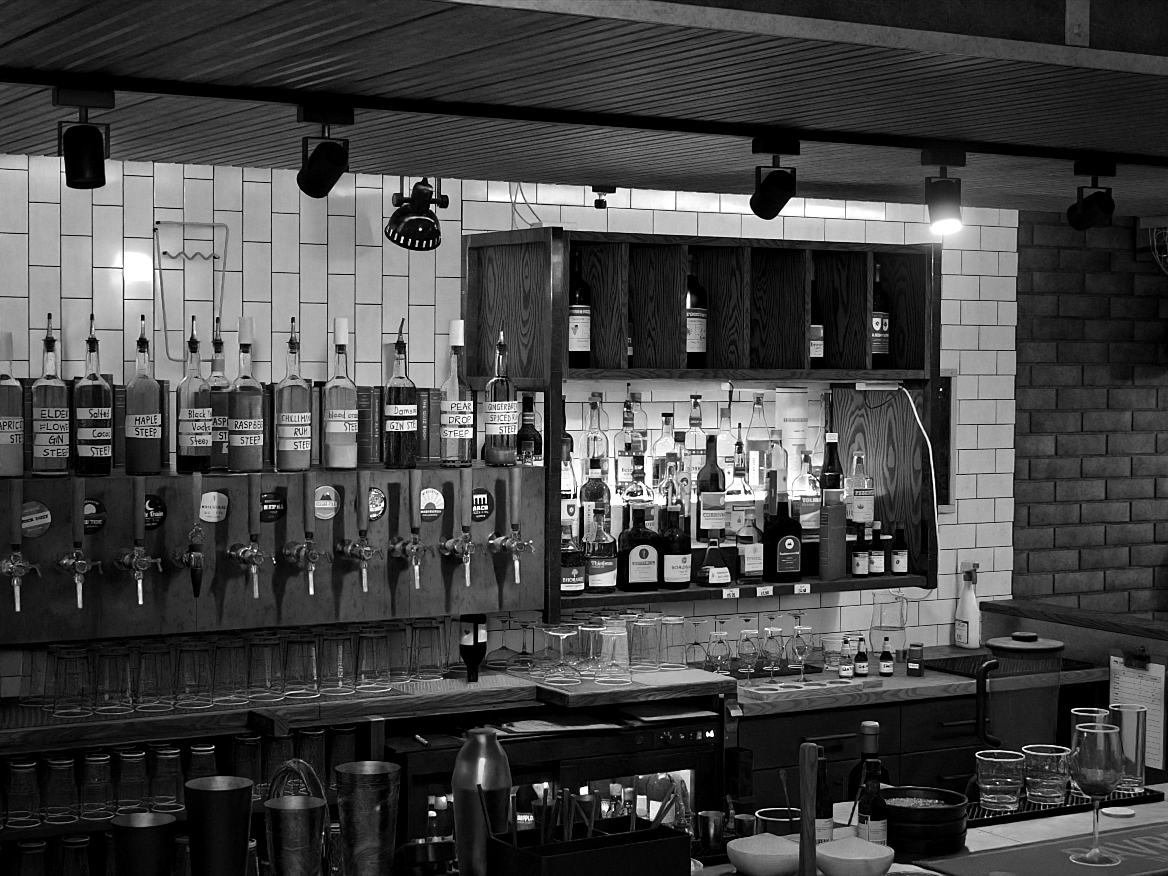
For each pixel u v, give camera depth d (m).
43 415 4.581
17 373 4.998
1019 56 2.676
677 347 5.395
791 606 6.201
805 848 3.002
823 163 4.515
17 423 4.548
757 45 2.799
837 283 5.800
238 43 2.816
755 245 5.490
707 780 5.377
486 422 5.181
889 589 6.047
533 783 5.157
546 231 5.192
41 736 4.615
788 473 6.022
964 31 2.636
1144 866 3.145
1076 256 6.730
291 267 5.346
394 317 5.500
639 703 5.481
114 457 4.990
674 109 3.538
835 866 3.034
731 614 6.093
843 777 5.541
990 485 6.581
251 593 4.823
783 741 5.483
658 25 2.653
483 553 5.021
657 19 2.395
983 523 6.574
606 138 4.030
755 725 5.435
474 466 5.183
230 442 4.826
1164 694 5.891
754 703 5.406
